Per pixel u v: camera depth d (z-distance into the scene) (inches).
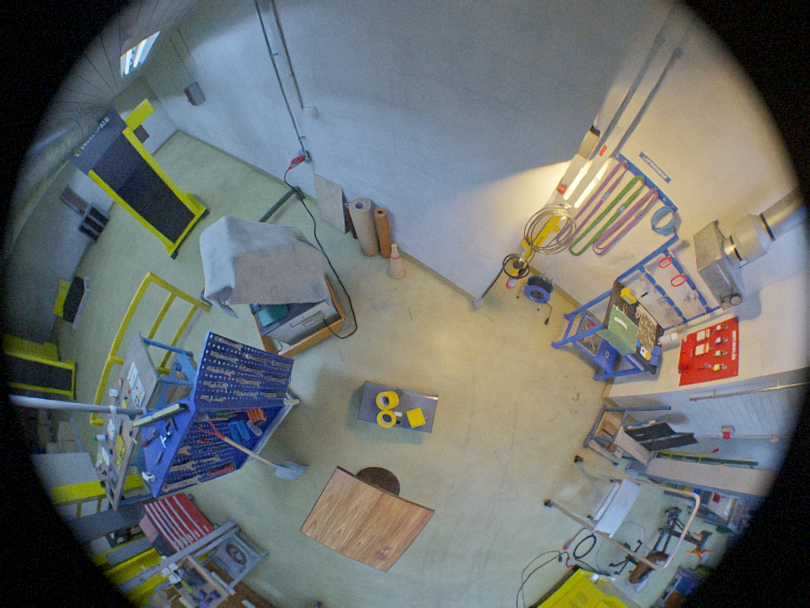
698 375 32.70
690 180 23.66
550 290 84.04
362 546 39.98
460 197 52.26
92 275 102.05
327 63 34.41
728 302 22.17
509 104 26.80
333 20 23.18
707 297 34.71
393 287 93.87
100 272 102.29
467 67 24.65
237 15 22.02
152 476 22.87
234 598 32.41
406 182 59.15
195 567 24.16
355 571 55.27
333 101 45.20
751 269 17.22
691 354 37.90
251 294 49.98
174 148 150.52
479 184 45.49
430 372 83.98
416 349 86.56
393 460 73.91
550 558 53.05
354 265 96.88
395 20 20.85
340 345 86.95
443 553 59.38
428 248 80.86
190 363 76.09
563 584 42.02
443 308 91.24
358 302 92.05
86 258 111.08
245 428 63.29
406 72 30.49
